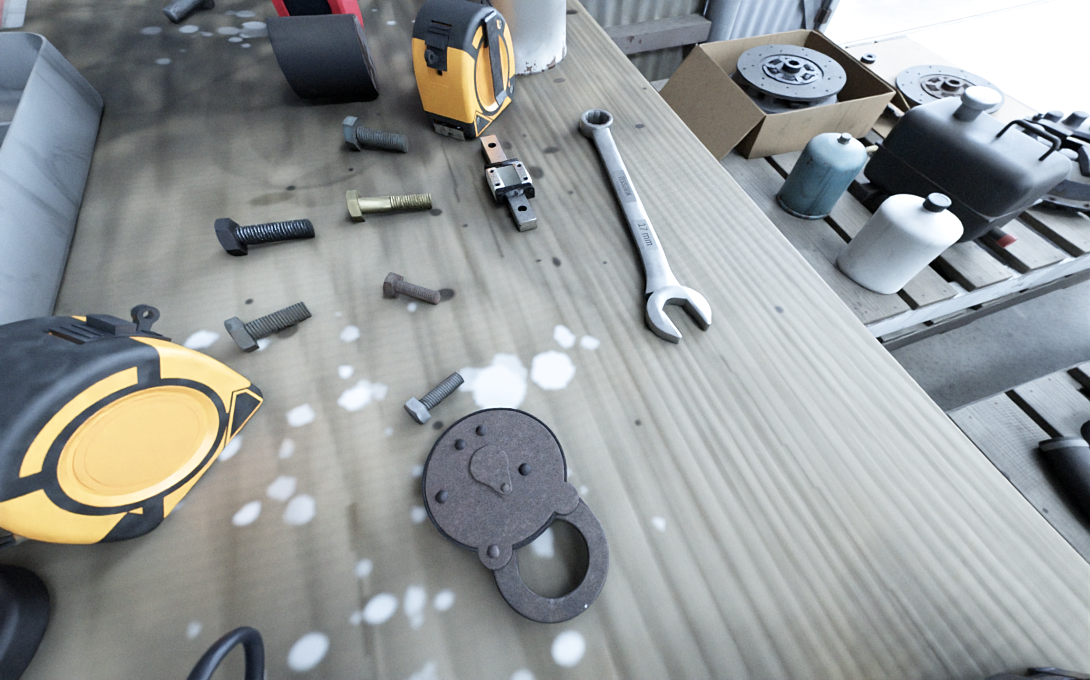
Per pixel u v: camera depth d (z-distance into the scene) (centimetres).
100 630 15.4
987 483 19.0
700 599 16.3
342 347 21.9
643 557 17.0
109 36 37.6
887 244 90.4
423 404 19.3
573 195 28.8
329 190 28.4
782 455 19.4
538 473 17.5
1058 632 16.2
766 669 15.2
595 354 22.1
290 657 15.1
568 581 16.5
